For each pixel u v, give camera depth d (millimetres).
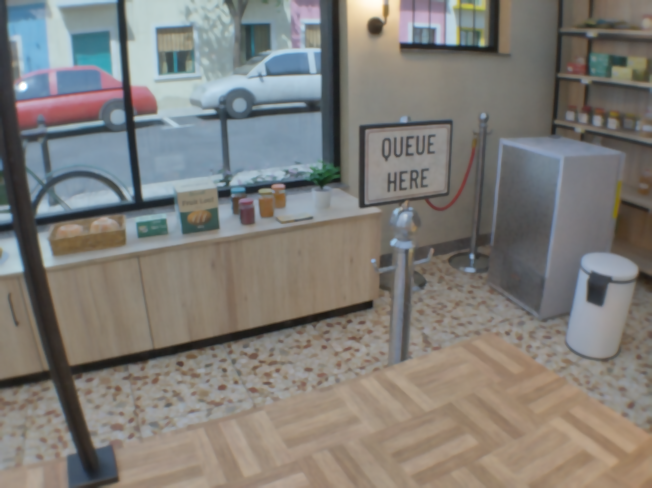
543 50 3153
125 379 2049
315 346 2304
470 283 2892
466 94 2994
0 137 392
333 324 2491
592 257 2104
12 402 1852
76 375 2060
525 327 2400
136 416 1824
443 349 795
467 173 2902
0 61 376
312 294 2392
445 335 2364
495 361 756
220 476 548
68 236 1907
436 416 643
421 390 697
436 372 737
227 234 2123
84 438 515
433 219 3185
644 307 2519
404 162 991
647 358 2066
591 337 2072
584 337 2097
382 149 961
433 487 527
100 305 1972
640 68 2642
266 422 640
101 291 1956
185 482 537
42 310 459
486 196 3322
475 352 783
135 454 576
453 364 755
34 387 1959
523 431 603
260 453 586
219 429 626
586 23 2799
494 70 3029
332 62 2678
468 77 2961
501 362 753
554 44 3180
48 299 455
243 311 2264
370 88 2711
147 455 576
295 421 642
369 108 2748
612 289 1962
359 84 2676
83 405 1869
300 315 2401
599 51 3015
